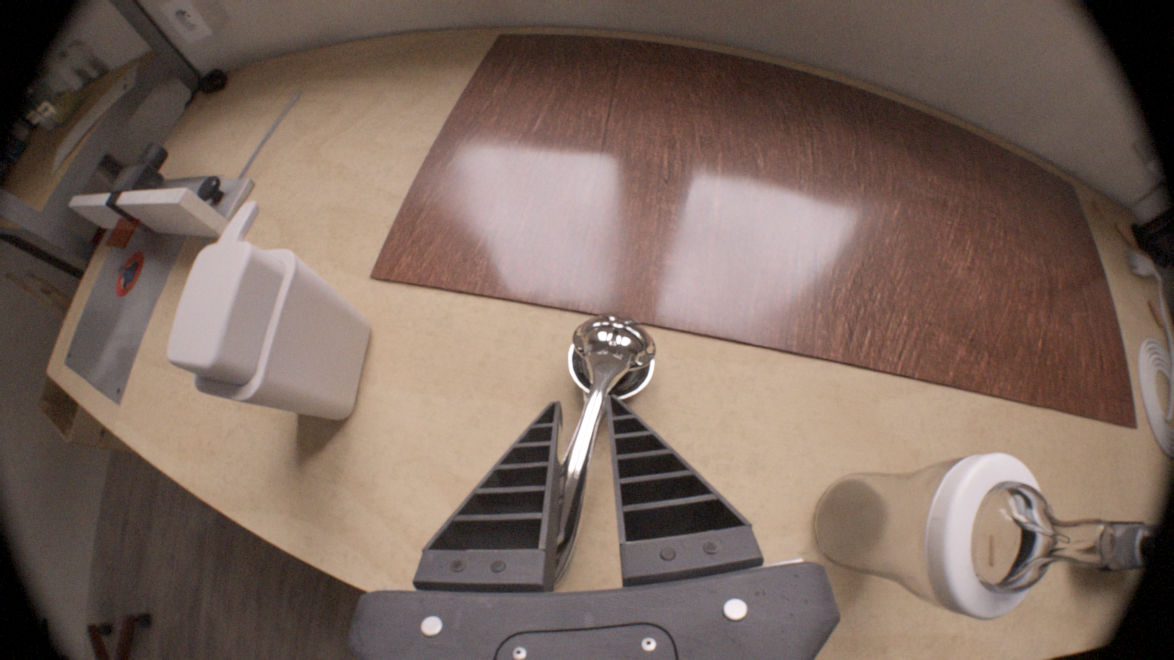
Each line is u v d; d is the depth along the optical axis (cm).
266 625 87.4
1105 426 20.5
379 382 26.5
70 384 28.9
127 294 32.1
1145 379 20.6
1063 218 27.8
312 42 44.0
